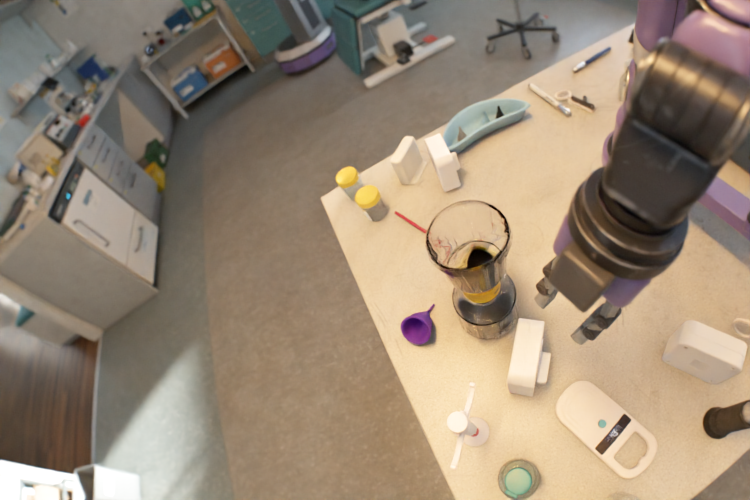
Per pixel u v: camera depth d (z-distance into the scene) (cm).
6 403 222.8
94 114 225.6
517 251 52.5
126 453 149.8
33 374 226.7
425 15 294.7
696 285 38.3
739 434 26.8
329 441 122.3
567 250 18.2
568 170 56.7
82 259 173.2
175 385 164.1
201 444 139.3
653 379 35.1
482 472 37.4
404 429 115.7
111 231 194.4
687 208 13.3
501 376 43.3
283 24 338.9
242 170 253.2
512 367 36.3
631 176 14.6
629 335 39.2
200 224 235.8
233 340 166.8
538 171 59.1
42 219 147.7
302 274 174.1
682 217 13.8
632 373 36.6
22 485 105.8
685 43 10.8
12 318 308.4
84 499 117.5
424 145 73.6
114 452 152.7
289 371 145.9
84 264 175.9
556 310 45.2
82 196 181.5
